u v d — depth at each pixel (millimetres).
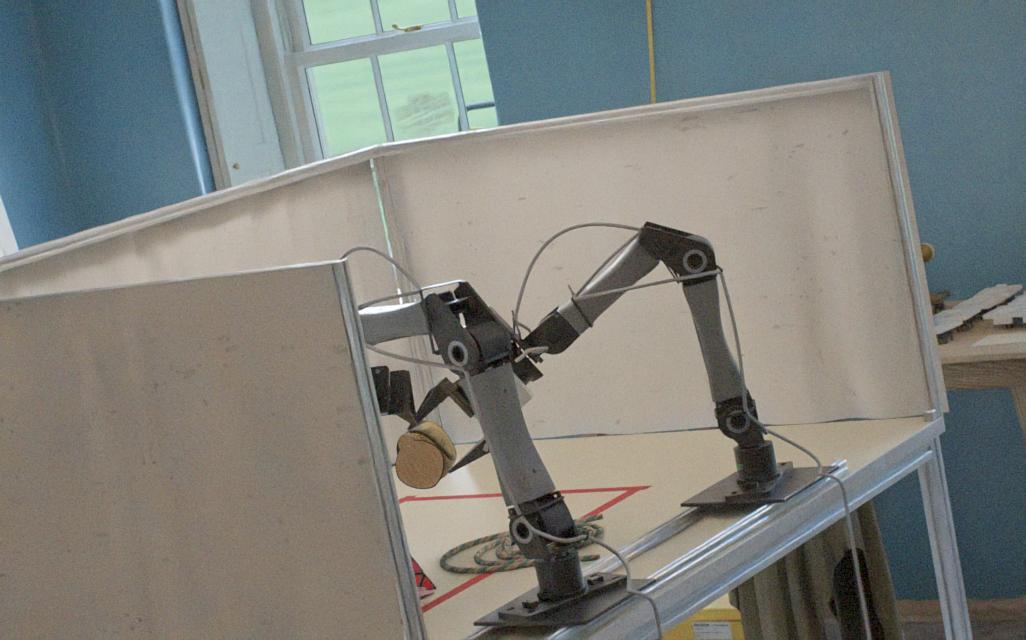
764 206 4544
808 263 4533
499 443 3586
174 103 7146
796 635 4923
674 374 4742
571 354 4872
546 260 4850
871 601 4993
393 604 3168
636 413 4801
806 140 4481
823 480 4095
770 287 4574
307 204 4825
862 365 4511
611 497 4319
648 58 6245
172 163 7203
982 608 6076
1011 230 5807
